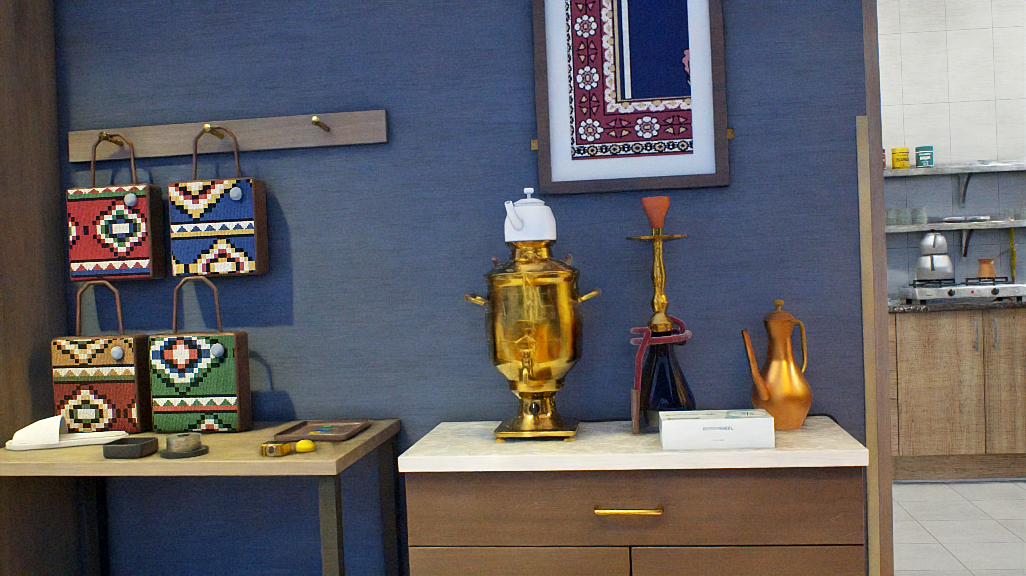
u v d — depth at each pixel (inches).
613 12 87.29
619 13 87.21
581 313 80.38
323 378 92.60
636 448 74.10
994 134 199.90
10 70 88.22
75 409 88.70
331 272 92.16
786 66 85.75
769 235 86.42
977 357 180.03
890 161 203.02
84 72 95.07
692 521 72.62
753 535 72.03
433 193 90.54
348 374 92.24
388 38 90.68
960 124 200.80
